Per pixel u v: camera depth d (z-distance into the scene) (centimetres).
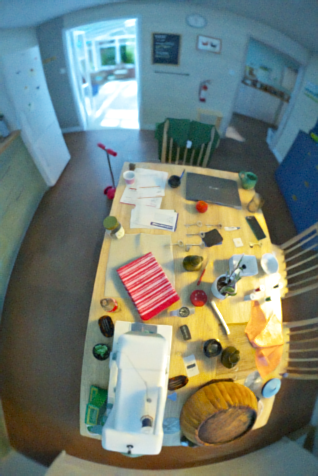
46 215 173.7
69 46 121.9
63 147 194.4
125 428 20.9
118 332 50.0
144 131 258.9
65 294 133.5
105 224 67.3
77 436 65.3
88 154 226.9
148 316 58.4
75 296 133.1
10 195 127.0
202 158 137.7
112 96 374.4
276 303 60.6
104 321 59.0
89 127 273.0
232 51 117.4
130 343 31.4
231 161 223.7
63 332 117.7
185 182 93.7
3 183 115.5
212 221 81.0
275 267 66.0
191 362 51.4
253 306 60.7
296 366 92.0
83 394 43.9
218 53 126.3
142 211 82.8
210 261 71.0
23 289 133.0
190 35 109.1
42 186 185.1
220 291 55.1
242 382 45.3
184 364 51.2
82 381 46.8
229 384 37.8
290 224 171.4
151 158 219.6
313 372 80.6
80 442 60.9
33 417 67.6
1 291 124.0
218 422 25.4
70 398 88.8
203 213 83.2
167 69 167.3
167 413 40.9
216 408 28.4
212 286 61.1
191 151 133.3
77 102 216.2
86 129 269.4
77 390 93.8
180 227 79.1
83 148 235.9
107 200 182.9
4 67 50.7
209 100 203.2
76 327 120.6
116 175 202.5
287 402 70.3
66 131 267.0
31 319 120.2
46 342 111.9
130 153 225.6
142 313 58.9
